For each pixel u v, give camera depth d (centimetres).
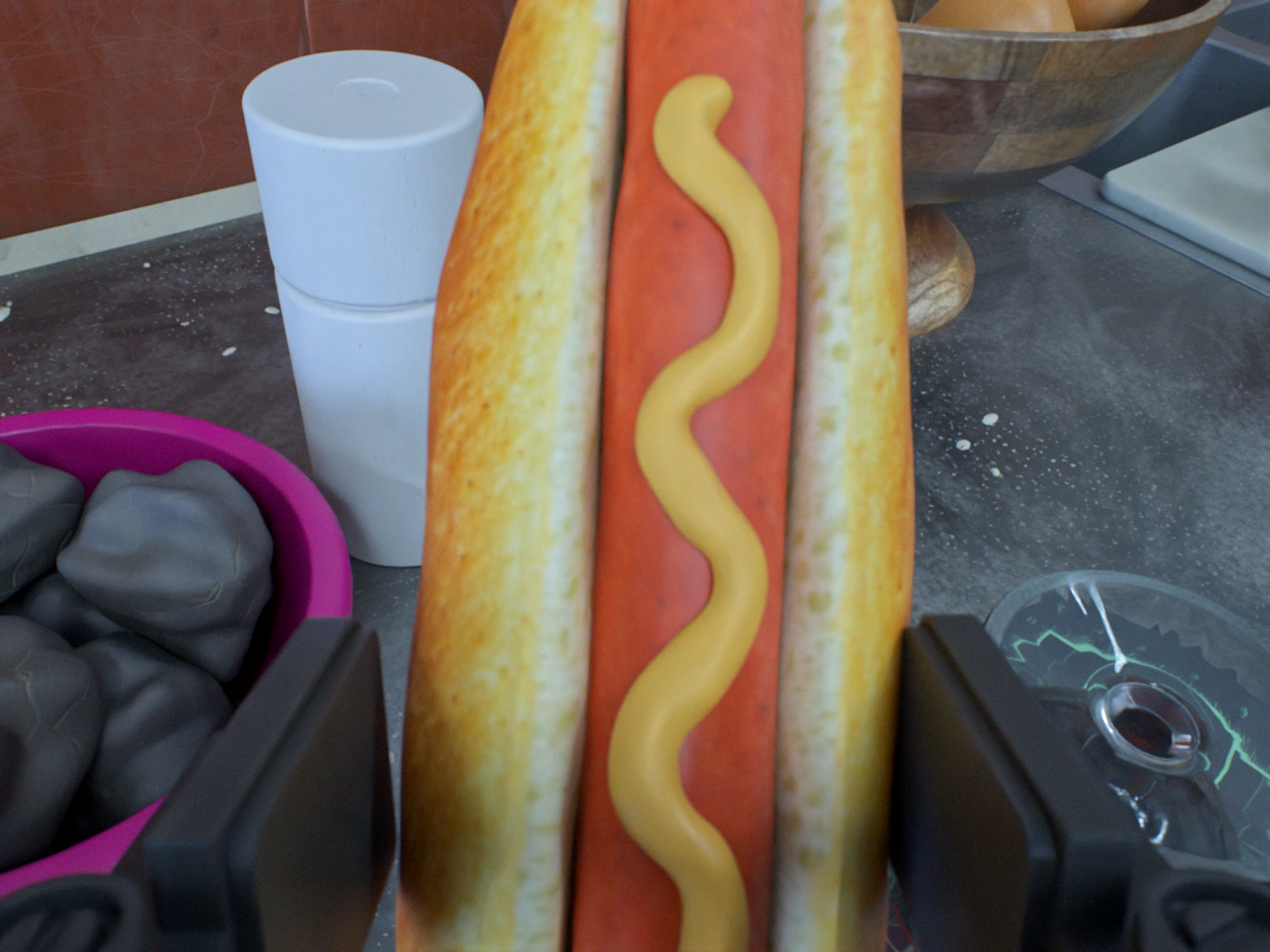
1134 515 41.8
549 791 9.5
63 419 30.5
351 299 28.7
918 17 56.1
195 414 41.7
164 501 25.5
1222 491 43.4
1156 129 95.4
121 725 24.4
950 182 40.1
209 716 26.4
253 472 29.8
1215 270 58.2
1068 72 35.4
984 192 42.0
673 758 9.2
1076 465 43.9
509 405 10.1
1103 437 45.6
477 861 9.6
